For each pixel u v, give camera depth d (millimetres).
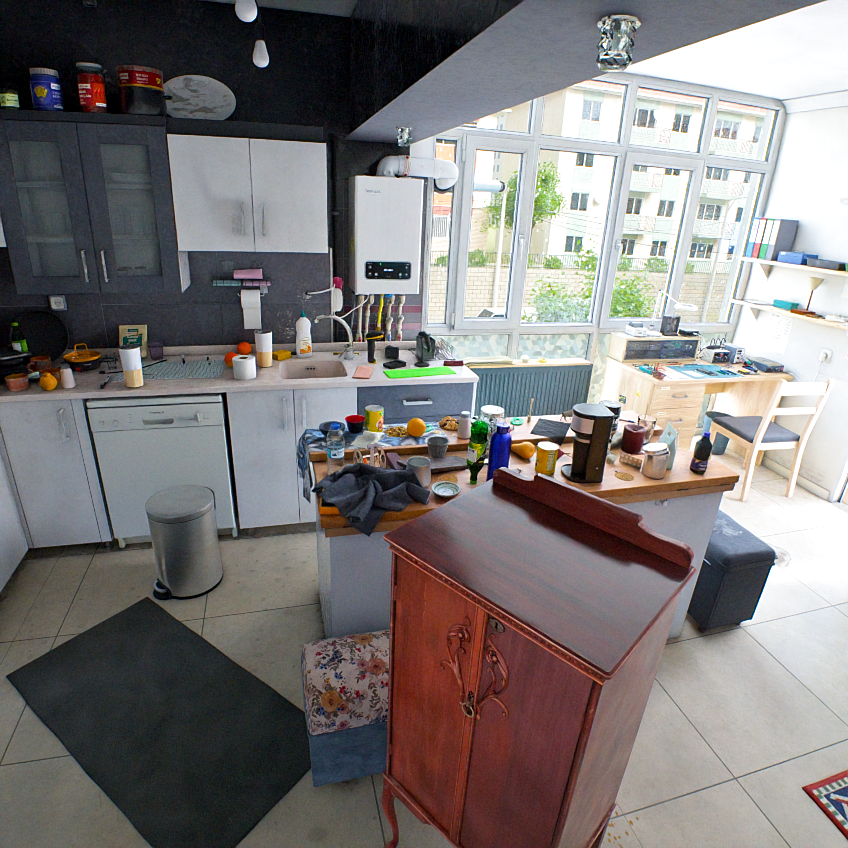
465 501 1239
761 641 2362
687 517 2088
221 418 2587
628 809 1653
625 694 977
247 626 2318
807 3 784
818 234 3569
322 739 1560
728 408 4361
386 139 2955
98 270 2444
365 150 3101
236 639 2245
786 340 3871
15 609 2313
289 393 2638
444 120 2199
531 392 3828
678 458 2157
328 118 2744
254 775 1700
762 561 2258
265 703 1958
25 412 2342
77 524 2600
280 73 2610
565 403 3935
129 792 1616
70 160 2252
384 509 1686
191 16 2423
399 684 1233
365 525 1648
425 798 1285
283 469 2783
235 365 2600
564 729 900
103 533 2654
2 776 1626
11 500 2441
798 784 1734
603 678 805
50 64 2346
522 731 976
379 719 1576
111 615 2325
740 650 2309
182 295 2877
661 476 1977
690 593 2277
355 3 2402
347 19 2596
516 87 1527
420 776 1274
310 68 2635
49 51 2327
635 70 3251
